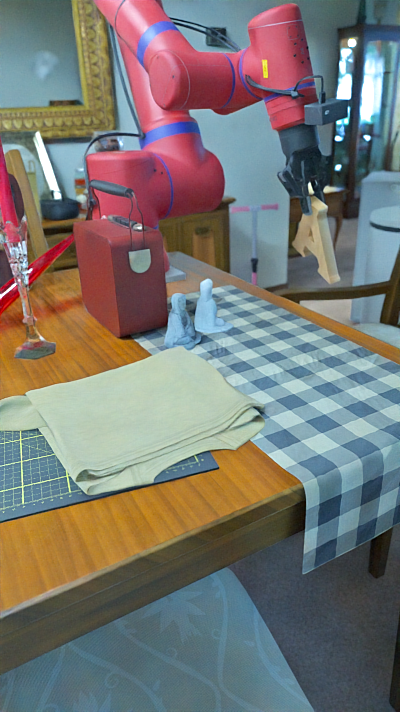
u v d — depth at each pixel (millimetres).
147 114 1269
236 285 1240
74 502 562
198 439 656
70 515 548
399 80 8185
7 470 617
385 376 796
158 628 701
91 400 746
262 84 984
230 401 717
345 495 609
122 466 605
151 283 947
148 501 563
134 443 646
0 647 478
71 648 683
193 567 568
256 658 668
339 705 1067
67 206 2039
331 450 629
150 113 1264
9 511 553
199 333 979
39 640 498
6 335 1011
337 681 1111
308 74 958
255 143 2925
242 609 736
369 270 2275
